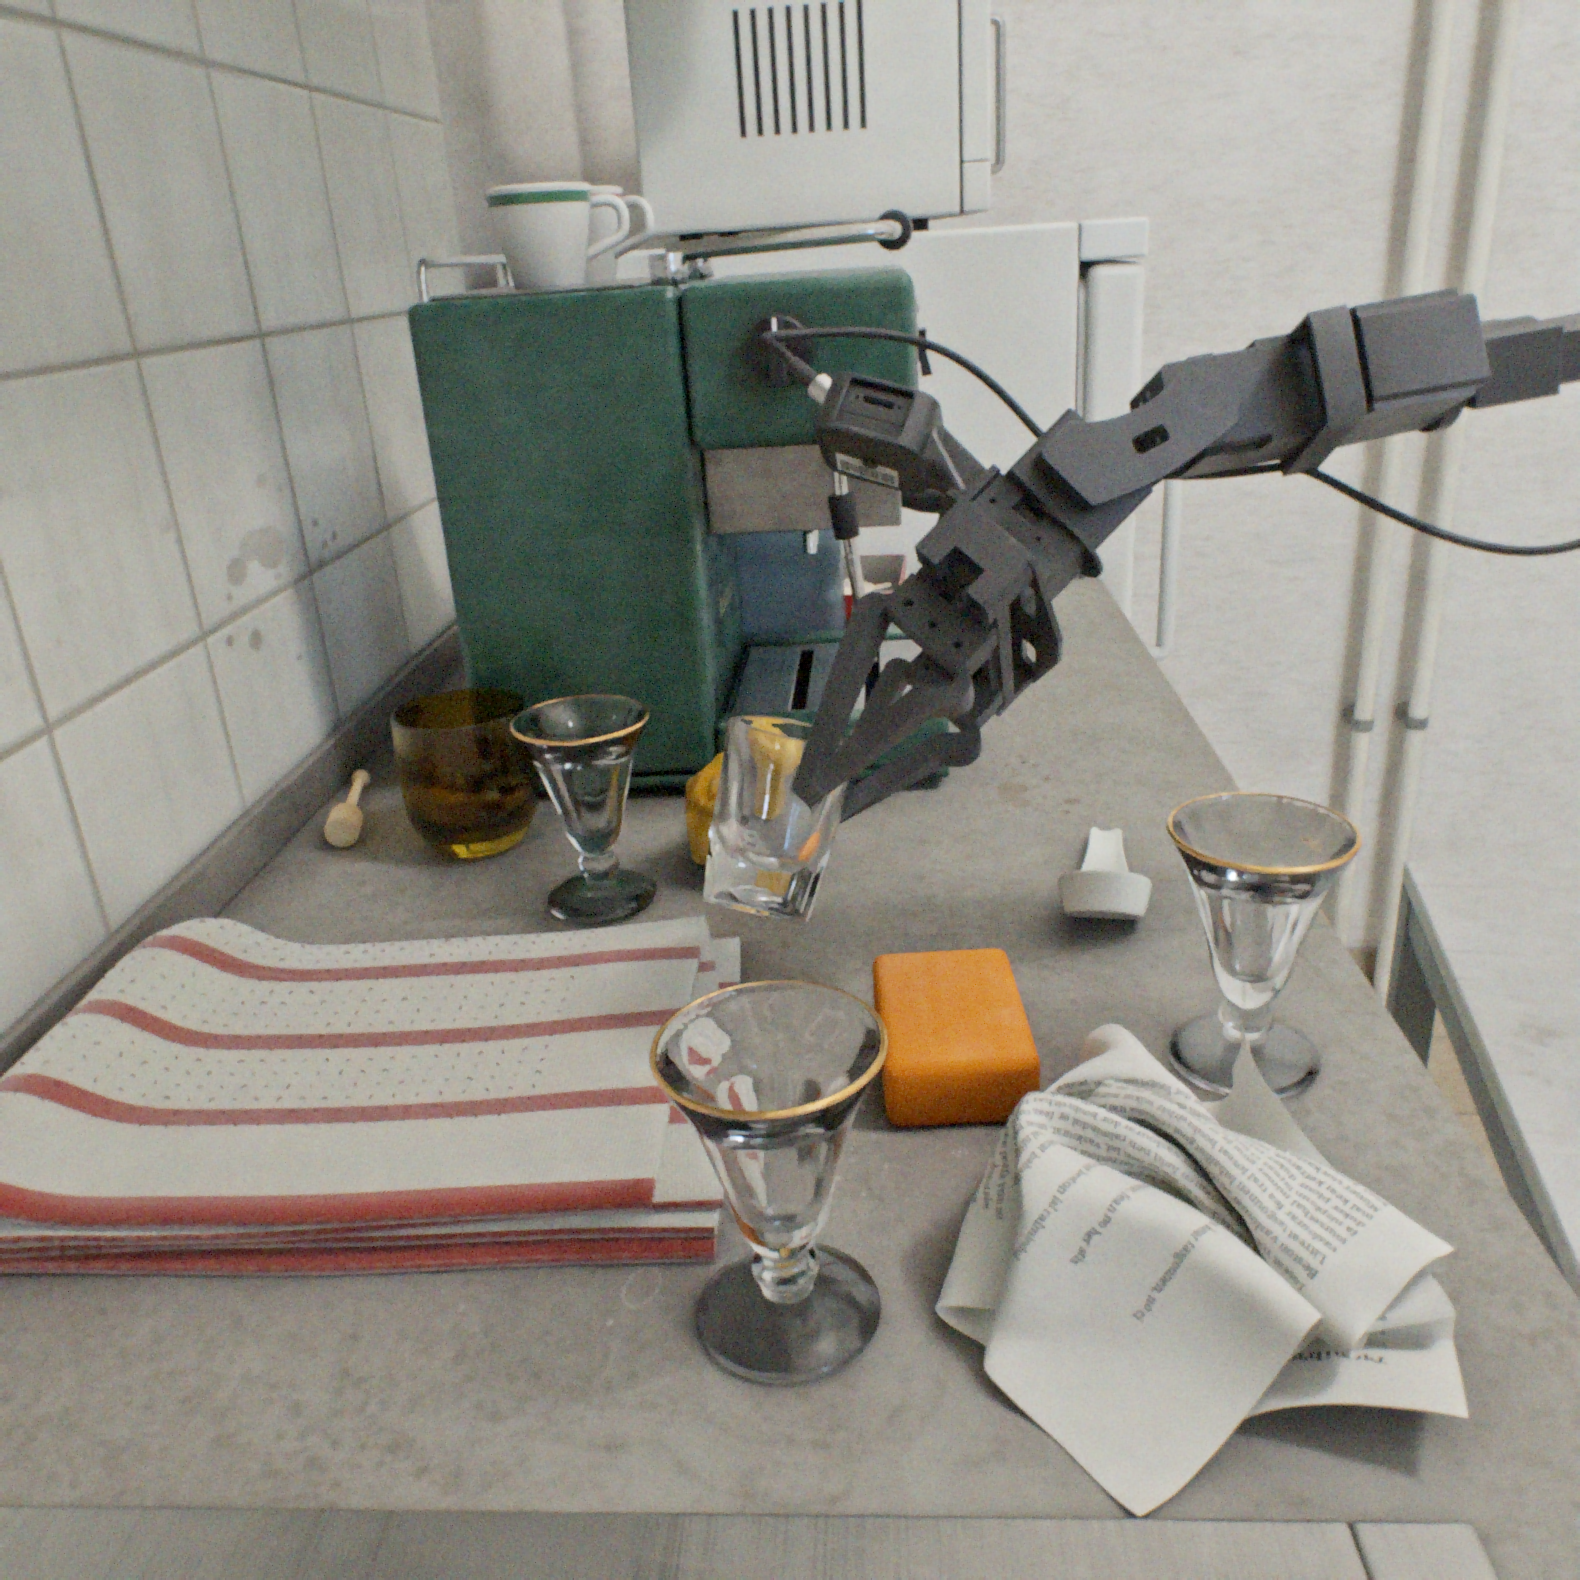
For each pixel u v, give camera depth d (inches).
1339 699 80.51
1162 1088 17.72
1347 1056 21.28
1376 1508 13.87
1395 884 82.64
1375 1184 18.46
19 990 22.44
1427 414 19.86
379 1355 16.68
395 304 40.99
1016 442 49.84
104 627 25.22
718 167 48.65
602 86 69.91
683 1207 18.12
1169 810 30.53
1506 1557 13.29
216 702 29.31
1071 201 70.68
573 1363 16.36
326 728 34.98
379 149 40.09
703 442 29.52
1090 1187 15.48
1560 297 71.05
